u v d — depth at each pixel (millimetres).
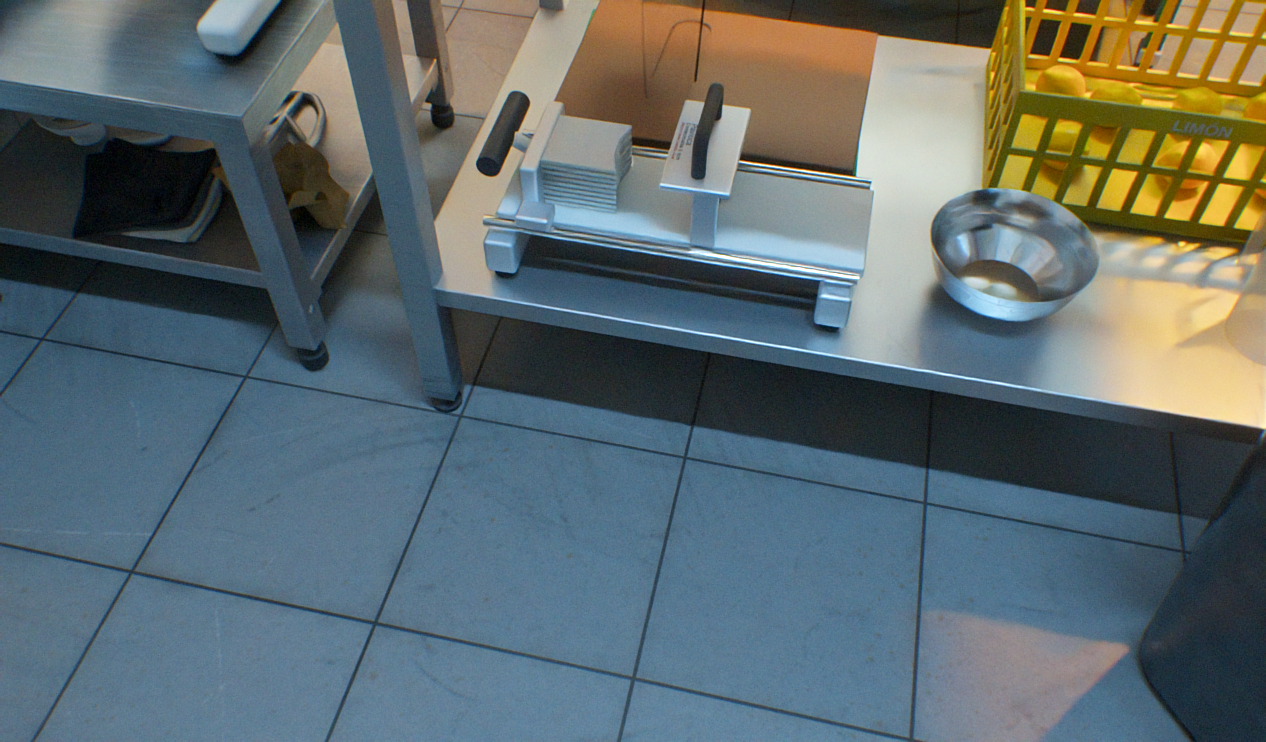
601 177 1204
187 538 1318
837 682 1203
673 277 1278
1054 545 1313
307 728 1170
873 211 1350
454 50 1954
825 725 1172
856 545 1312
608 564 1294
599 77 1474
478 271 1283
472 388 1464
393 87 1049
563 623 1246
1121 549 1310
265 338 1520
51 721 1175
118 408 1442
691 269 1286
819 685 1201
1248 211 1341
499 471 1379
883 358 1199
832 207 1244
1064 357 1200
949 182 1384
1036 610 1259
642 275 1280
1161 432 1420
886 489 1363
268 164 1235
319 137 1561
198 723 1174
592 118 1419
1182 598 1096
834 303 1182
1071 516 1339
